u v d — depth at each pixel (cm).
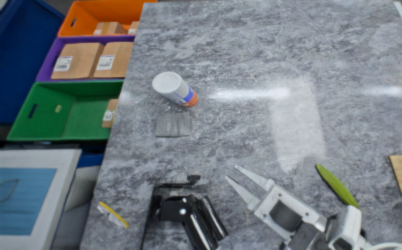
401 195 63.2
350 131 72.8
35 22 149.1
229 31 95.1
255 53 89.1
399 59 86.0
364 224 60.3
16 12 136.8
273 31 94.5
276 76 83.7
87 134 131.8
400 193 63.7
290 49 89.6
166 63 87.8
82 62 126.0
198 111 77.6
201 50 90.5
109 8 153.4
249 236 59.7
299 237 26.1
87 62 125.9
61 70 123.6
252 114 76.5
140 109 78.5
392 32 92.6
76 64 125.4
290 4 102.1
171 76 58.4
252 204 37.6
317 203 63.0
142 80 84.3
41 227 54.1
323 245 25.6
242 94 80.3
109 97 143.4
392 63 85.2
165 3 104.4
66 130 133.3
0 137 116.3
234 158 69.6
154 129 74.8
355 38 91.6
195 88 82.0
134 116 77.3
